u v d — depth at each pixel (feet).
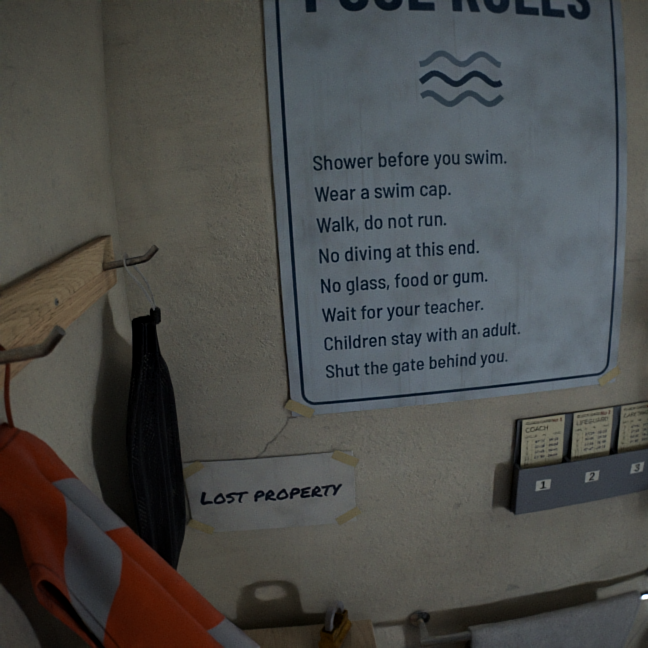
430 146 2.996
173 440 2.984
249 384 3.274
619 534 3.838
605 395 3.504
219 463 3.376
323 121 2.917
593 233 3.198
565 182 3.105
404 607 3.817
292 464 3.416
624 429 3.547
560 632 3.651
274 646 3.459
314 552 3.618
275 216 3.040
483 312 3.266
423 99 2.927
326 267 3.122
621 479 3.574
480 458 3.535
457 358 3.326
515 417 3.480
